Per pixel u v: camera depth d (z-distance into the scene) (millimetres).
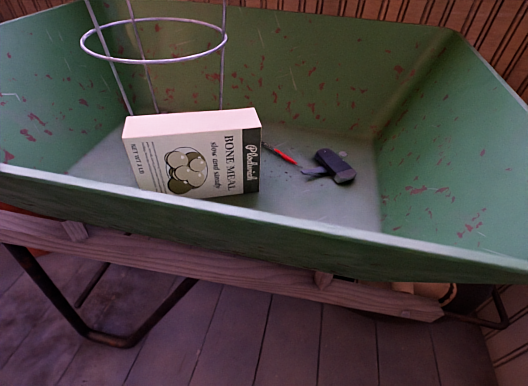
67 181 204
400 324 717
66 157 504
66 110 517
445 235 329
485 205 302
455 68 473
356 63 589
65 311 608
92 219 369
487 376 671
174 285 797
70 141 515
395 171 483
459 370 678
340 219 455
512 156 302
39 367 643
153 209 240
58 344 679
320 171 520
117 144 570
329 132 633
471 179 335
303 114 635
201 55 383
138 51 654
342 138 621
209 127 395
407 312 586
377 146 585
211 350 684
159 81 666
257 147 425
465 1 563
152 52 650
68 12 549
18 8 755
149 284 796
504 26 577
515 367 623
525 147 294
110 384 627
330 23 576
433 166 404
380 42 571
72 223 440
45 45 501
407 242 179
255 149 427
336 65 596
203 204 194
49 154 480
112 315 732
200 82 651
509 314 666
